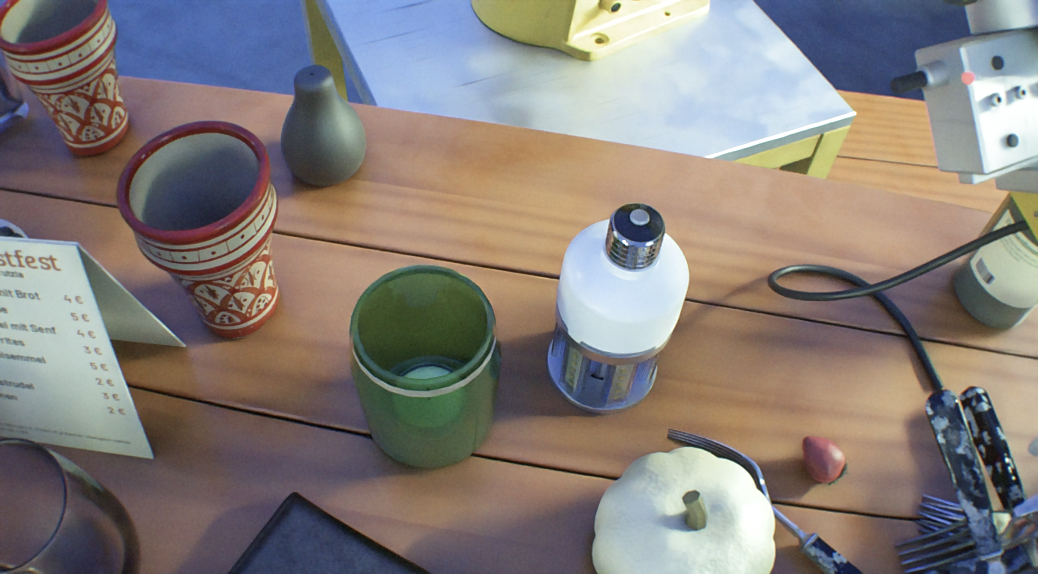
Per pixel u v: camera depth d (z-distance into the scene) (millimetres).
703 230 562
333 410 477
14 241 351
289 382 486
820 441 454
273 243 541
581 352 439
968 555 427
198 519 436
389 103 695
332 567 406
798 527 434
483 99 702
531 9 720
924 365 510
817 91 730
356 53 729
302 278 527
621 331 411
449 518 445
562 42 733
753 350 511
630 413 485
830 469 447
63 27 542
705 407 488
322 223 551
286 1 1881
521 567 432
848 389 498
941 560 438
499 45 741
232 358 493
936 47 330
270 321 508
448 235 550
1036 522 406
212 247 410
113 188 562
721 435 479
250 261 443
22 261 359
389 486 454
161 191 451
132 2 1876
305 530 416
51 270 362
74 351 398
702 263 547
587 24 735
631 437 476
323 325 508
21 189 560
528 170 584
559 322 445
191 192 466
